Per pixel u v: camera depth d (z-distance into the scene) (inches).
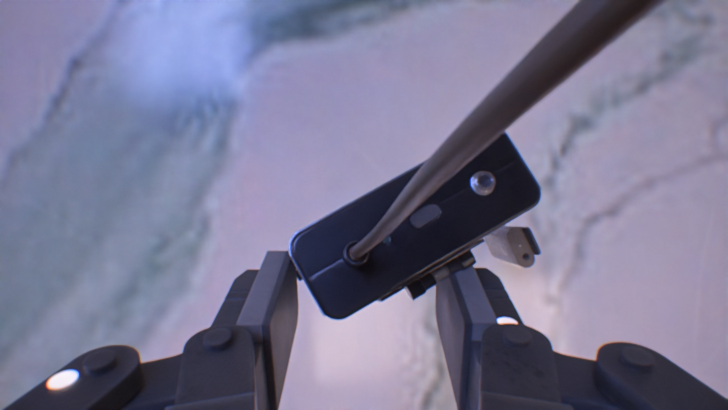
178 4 14.59
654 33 15.14
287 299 4.69
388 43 14.84
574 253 15.15
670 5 15.14
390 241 4.18
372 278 4.12
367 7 14.80
